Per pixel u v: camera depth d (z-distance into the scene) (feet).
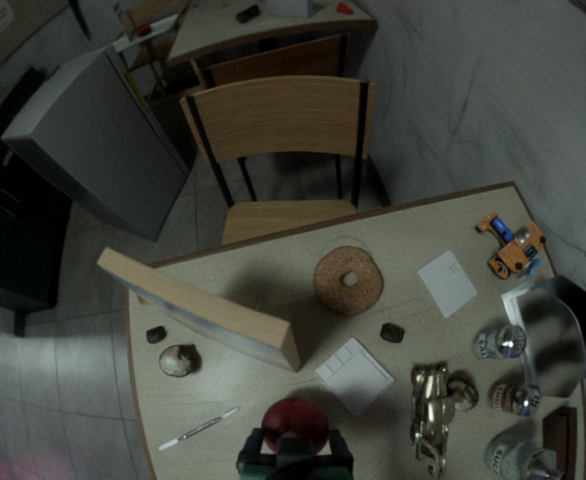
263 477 0.432
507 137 1.242
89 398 3.056
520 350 0.689
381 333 0.996
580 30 0.434
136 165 3.210
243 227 2.368
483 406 0.843
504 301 0.999
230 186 4.367
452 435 0.815
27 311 3.555
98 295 3.777
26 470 2.150
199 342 1.059
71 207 4.662
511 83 1.034
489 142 1.427
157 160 3.613
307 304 1.096
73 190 2.813
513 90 1.043
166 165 3.857
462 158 1.794
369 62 2.859
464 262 1.105
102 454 2.655
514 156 1.234
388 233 1.190
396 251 1.154
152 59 3.384
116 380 3.205
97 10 2.919
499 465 0.609
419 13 1.524
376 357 0.989
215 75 1.704
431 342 0.987
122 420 2.937
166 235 4.109
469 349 0.953
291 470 0.432
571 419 0.615
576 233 0.876
